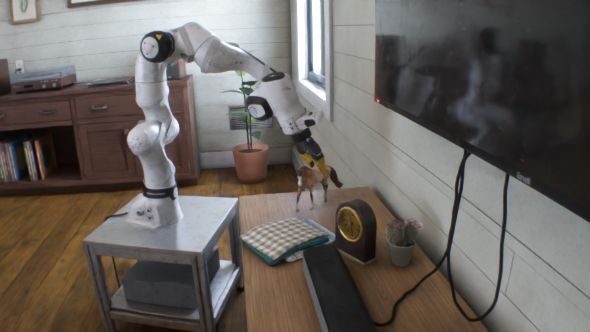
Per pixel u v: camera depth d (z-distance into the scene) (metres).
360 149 1.673
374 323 0.769
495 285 0.772
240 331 1.626
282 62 3.451
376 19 1.010
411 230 0.986
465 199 0.887
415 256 1.044
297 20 2.884
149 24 3.216
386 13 0.940
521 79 0.490
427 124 0.781
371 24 1.423
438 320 0.798
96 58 3.229
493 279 0.778
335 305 0.764
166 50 1.304
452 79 0.670
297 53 2.987
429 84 0.757
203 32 1.309
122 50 3.243
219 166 3.610
